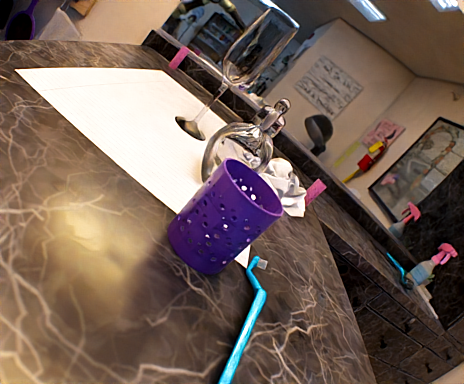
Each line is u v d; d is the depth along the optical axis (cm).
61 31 69.8
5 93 18.2
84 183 18.8
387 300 69.8
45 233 13.7
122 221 19.0
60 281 12.4
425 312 73.3
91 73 32.8
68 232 14.9
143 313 14.7
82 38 74.6
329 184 87.9
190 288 18.9
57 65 27.9
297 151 83.7
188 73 74.8
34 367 8.5
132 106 34.3
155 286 16.9
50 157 17.9
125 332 13.0
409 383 91.9
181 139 37.5
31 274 11.4
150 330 14.2
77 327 11.3
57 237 14.1
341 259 63.4
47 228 14.0
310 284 32.2
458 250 93.5
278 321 22.6
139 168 25.3
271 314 22.8
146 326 14.2
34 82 22.3
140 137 29.8
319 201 71.4
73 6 68.3
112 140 25.4
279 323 22.5
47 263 12.5
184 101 52.7
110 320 12.9
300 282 30.8
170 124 38.8
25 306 10.1
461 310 77.8
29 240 12.6
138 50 60.0
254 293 22.1
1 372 7.3
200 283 19.9
